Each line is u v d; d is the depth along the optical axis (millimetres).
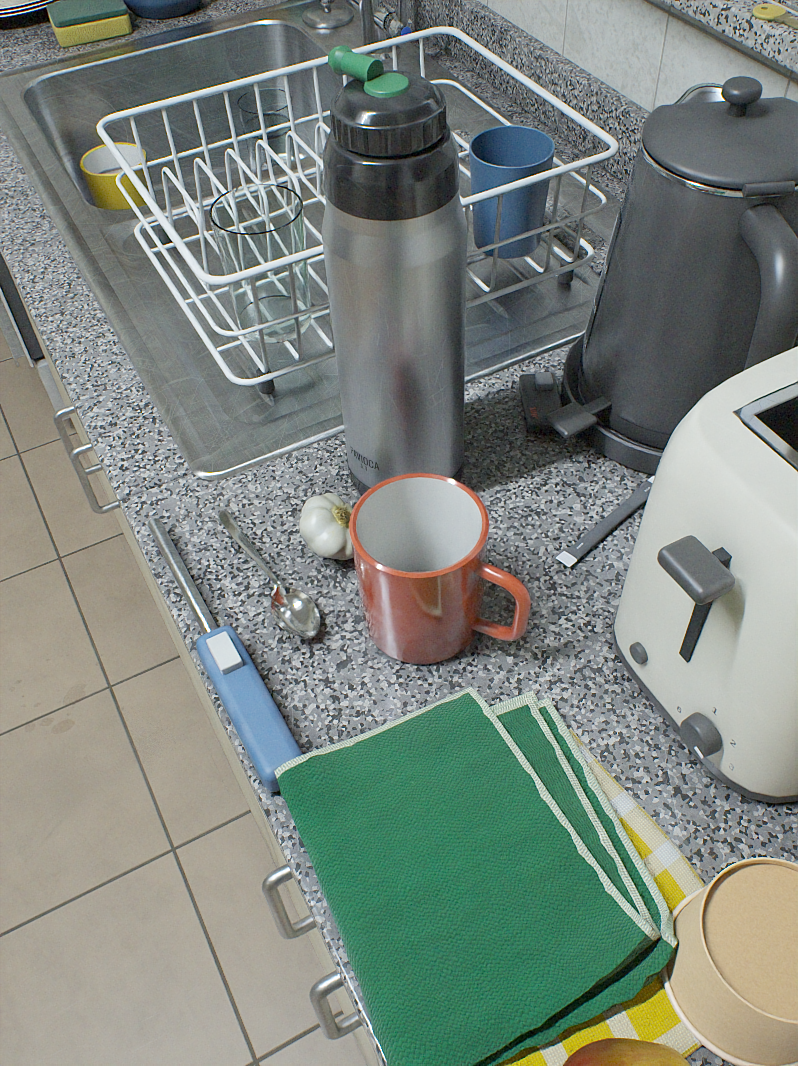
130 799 1532
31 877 1457
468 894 498
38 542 1893
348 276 552
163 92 1255
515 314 846
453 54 1166
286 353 824
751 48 753
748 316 617
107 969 1366
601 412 717
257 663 616
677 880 514
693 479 465
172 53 1231
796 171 560
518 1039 460
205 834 1491
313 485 716
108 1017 1325
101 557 1861
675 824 536
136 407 780
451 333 590
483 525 557
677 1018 471
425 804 530
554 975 469
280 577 661
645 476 708
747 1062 455
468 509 583
